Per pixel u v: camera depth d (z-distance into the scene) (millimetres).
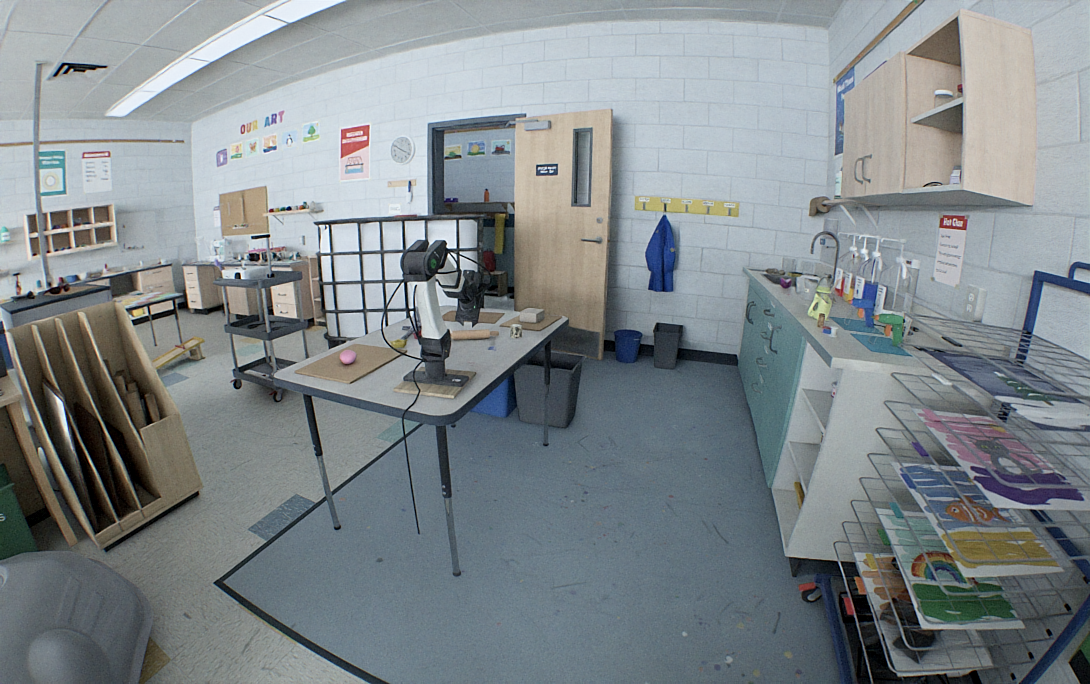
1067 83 553
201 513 1520
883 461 1131
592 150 3220
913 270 1549
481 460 2156
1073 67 514
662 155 3303
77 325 1360
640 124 3289
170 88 3424
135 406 1411
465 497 1855
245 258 4386
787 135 2931
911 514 957
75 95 2674
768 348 2161
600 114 3104
